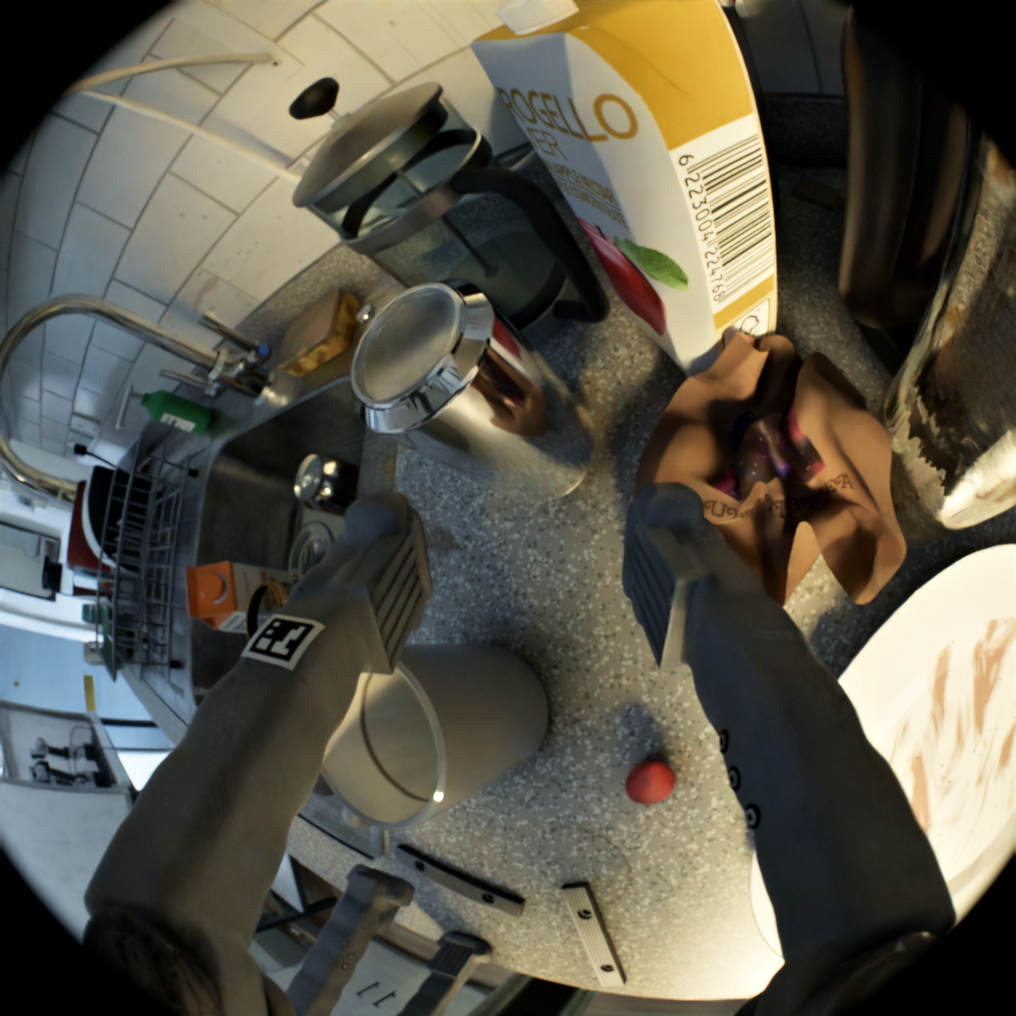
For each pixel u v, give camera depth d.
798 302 0.187
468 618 0.249
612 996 0.669
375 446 0.321
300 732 0.059
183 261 0.312
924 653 0.111
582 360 0.250
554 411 0.172
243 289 0.383
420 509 0.286
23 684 1.098
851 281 0.097
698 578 0.078
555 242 0.161
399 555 0.100
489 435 0.152
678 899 0.144
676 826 0.161
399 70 0.169
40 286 0.228
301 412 0.429
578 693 0.206
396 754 0.195
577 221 0.281
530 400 0.156
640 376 0.229
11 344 0.150
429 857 0.220
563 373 0.255
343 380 0.373
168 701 0.481
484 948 0.174
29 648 1.226
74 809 0.494
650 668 0.192
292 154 0.228
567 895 0.167
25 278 0.197
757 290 0.136
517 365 0.144
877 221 0.066
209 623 0.397
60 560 1.586
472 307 0.131
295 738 0.057
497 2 0.115
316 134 0.214
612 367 0.239
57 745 0.959
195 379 0.422
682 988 0.112
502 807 0.208
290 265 0.362
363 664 0.088
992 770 0.066
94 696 1.618
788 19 0.070
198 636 0.468
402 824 0.130
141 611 0.428
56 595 1.519
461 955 0.167
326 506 0.442
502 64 0.074
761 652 0.059
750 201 0.095
